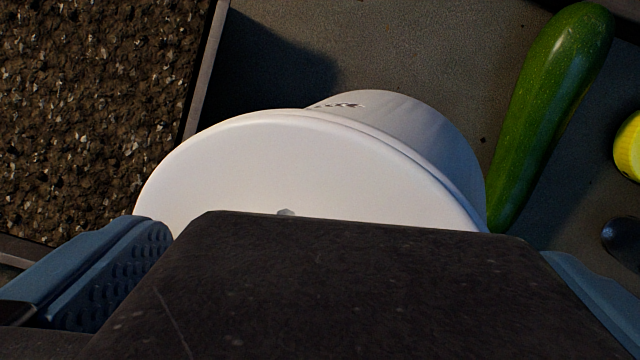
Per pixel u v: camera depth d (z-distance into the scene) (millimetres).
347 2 346
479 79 362
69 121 318
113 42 305
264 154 105
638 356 69
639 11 313
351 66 357
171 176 116
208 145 110
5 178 327
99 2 299
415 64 358
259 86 361
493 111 367
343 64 356
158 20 302
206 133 109
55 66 308
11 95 313
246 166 108
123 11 300
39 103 315
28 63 308
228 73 360
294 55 355
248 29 351
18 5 299
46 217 333
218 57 357
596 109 363
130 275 95
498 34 352
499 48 355
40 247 343
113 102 315
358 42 353
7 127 318
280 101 363
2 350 51
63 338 53
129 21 302
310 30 351
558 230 389
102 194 329
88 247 88
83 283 78
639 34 332
